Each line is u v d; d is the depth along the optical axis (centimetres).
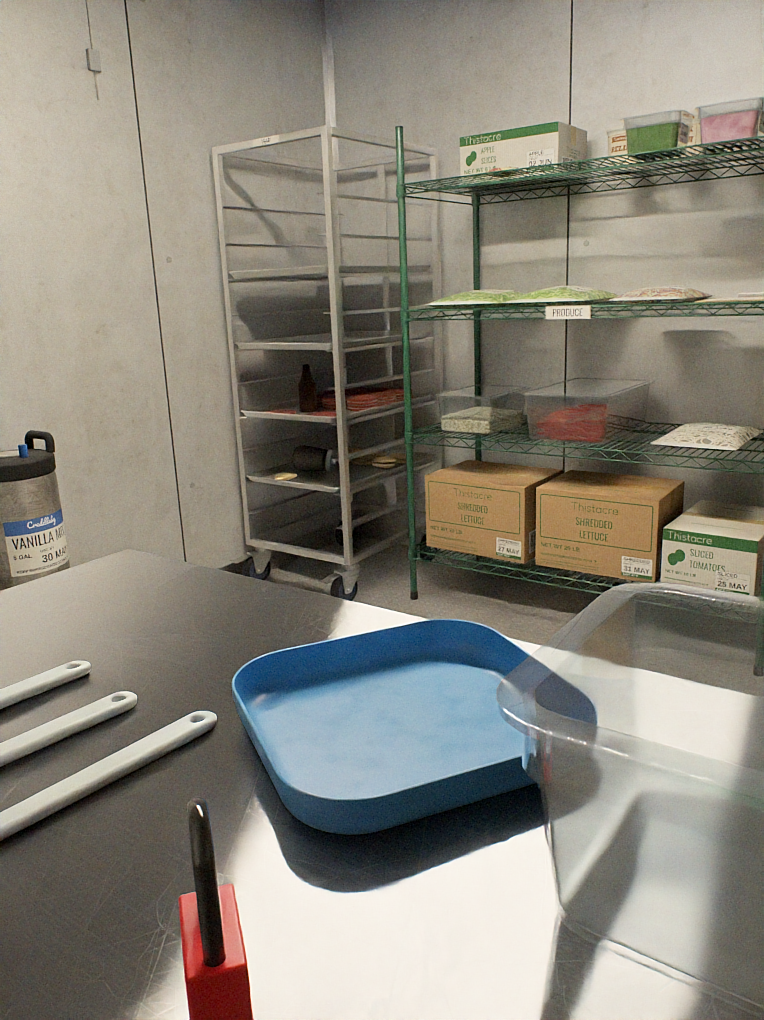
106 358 262.5
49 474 217.4
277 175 315.3
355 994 29.1
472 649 54.9
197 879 23.9
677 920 31.9
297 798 37.0
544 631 267.2
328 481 304.0
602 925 31.8
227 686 52.6
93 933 32.4
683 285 244.5
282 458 336.8
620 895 33.3
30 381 242.1
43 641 60.8
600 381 294.6
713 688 49.7
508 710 47.8
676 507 262.2
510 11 282.8
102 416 263.8
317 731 46.4
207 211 289.2
